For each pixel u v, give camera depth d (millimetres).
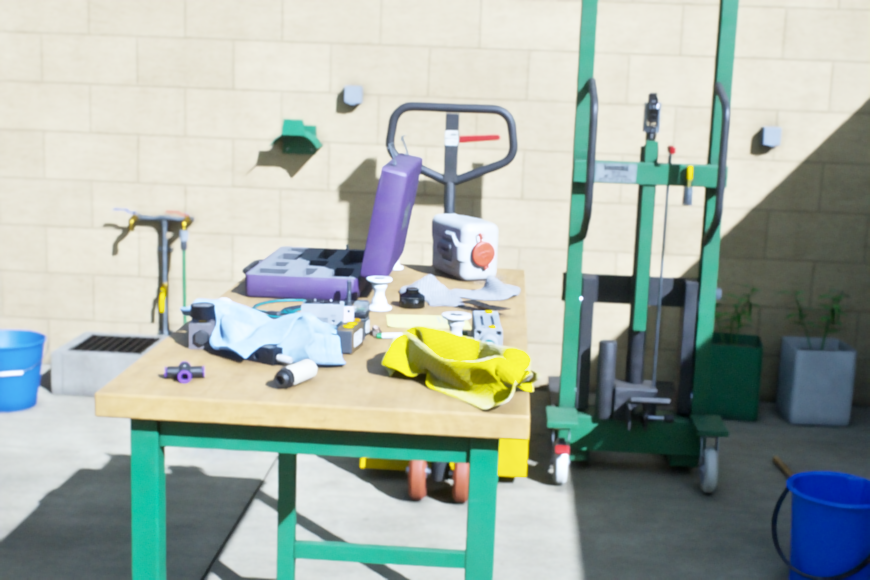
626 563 3366
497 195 4992
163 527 1767
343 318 2151
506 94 4914
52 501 3670
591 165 3741
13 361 4495
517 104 4919
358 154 5000
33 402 4622
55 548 3327
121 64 4997
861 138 4852
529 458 4233
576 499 3849
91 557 3277
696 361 4043
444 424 1650
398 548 2905
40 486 3792
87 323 5212
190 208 5089
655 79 4864
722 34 3844
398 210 2319
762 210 4931
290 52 4942
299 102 4976
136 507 1735
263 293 2367
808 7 4773
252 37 4941
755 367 4730
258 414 1666
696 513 3765
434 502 3778
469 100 4929
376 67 4929
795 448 4455
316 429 1704
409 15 4882
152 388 1708
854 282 4960
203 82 4988
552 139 4935
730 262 4979
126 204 5104
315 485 3889
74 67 5012
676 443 4059
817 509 3162
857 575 3175
